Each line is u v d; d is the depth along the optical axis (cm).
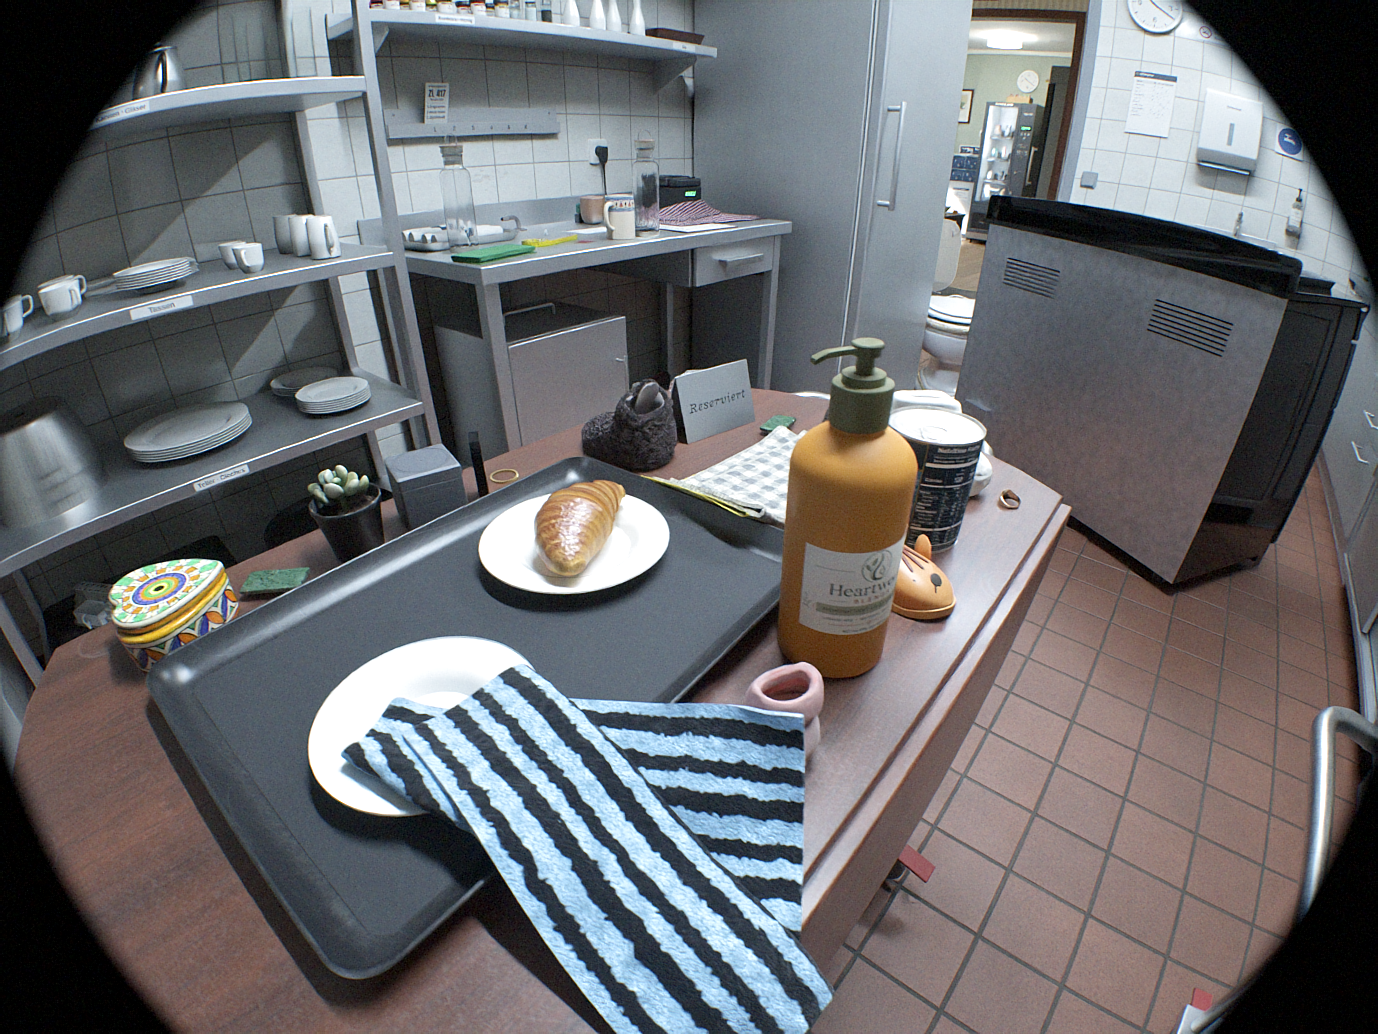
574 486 57.8
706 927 28.5
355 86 111.3
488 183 186.5
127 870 30.2
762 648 47.4
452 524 59.3
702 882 30.4
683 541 58.8
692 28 221.3
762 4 197.7
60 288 90.3
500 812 30.8
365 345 176.4
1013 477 71.7
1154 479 170.0
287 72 131.7
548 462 74.1
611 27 176.3
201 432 128.3
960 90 227.4
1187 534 162.4
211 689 41.9
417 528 56.9
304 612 49.0
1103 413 183.0
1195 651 153.8
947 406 62.6
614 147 216.8
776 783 33.6
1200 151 247.9
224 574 48.4
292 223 127.8
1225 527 164.2
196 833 32.9
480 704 38.2
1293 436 154.1
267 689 42.2
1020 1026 84.3
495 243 165.1
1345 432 205.5
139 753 37.3
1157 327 166.8
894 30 178.7
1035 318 201.4
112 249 120.1
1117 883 102.9
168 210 126.4
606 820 32.1
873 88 188.4
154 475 117.5
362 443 186.4
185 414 134.6
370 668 41.7
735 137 226.9
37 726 37.9
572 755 34.6
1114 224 168.6
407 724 38.7
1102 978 89.1
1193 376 153.2
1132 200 285.6
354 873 31.3
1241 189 250.8
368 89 113.2
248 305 148.5
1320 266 239.4
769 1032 26.4
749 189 232.6
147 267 108.9
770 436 78.8
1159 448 166.8
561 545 49.9
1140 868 105.1
